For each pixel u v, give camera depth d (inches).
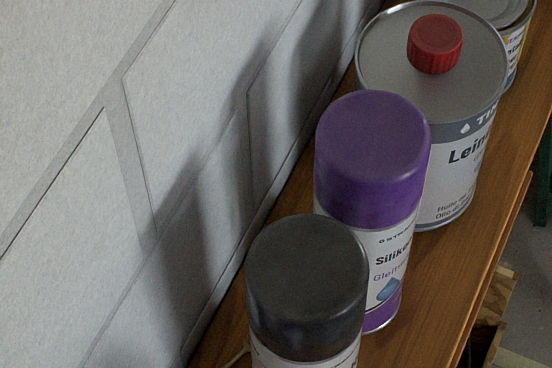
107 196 18.41
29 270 16.53
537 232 102.91
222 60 21.54
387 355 27.78
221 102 22.49
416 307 28.51
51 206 16.42
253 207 28.53
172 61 18.99
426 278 28.97
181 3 18.39
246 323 28.29
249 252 20.57
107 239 19.17
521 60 33.00
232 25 21.33
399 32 26.49
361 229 23.17
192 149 21.83
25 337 17.34
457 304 28.55
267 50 24.41
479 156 27.79
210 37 20.38
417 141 21.89
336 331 20.42
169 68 18.98
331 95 32.26
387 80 25.72
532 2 30.03
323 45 29.08
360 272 20.26
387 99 22.47
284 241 20.62
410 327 28.20
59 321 18.46
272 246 20.57
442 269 29.12
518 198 47.39
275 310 19.88
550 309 98.52
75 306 18.91
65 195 16.76
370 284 25.48
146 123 18.91
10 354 17.03
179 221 22.80
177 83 19.63
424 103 25.36
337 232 20.72
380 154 21.73
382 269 24.93
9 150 14.53
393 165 21.58
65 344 19.13
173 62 19.05
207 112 21.86
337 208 22.77
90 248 18.56
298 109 29.09
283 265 20.35
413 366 27.61
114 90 17.18
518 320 97.95
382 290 26.00
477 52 26.14
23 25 13.65
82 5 14.98
